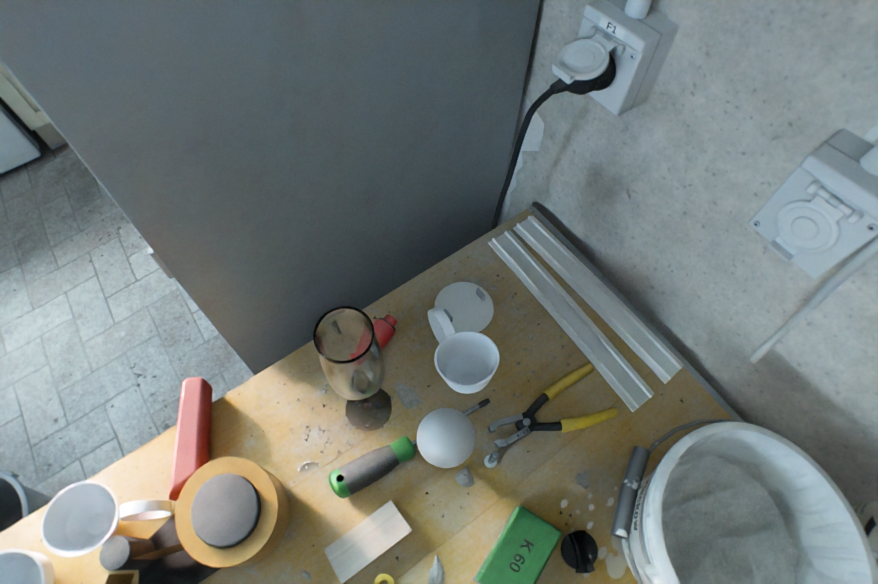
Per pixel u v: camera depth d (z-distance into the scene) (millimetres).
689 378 611
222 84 380
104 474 554
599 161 602
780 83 369
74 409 1401
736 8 367
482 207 814
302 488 550
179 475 522
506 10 506
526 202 794
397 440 559
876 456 464
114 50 310
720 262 517
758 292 492
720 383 611
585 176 640
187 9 320
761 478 481
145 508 488
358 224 640
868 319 404
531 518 509
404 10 431
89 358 1485
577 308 662
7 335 1526
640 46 406
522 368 622
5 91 1669
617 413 578
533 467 561
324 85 443
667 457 435
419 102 538
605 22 422
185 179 425
